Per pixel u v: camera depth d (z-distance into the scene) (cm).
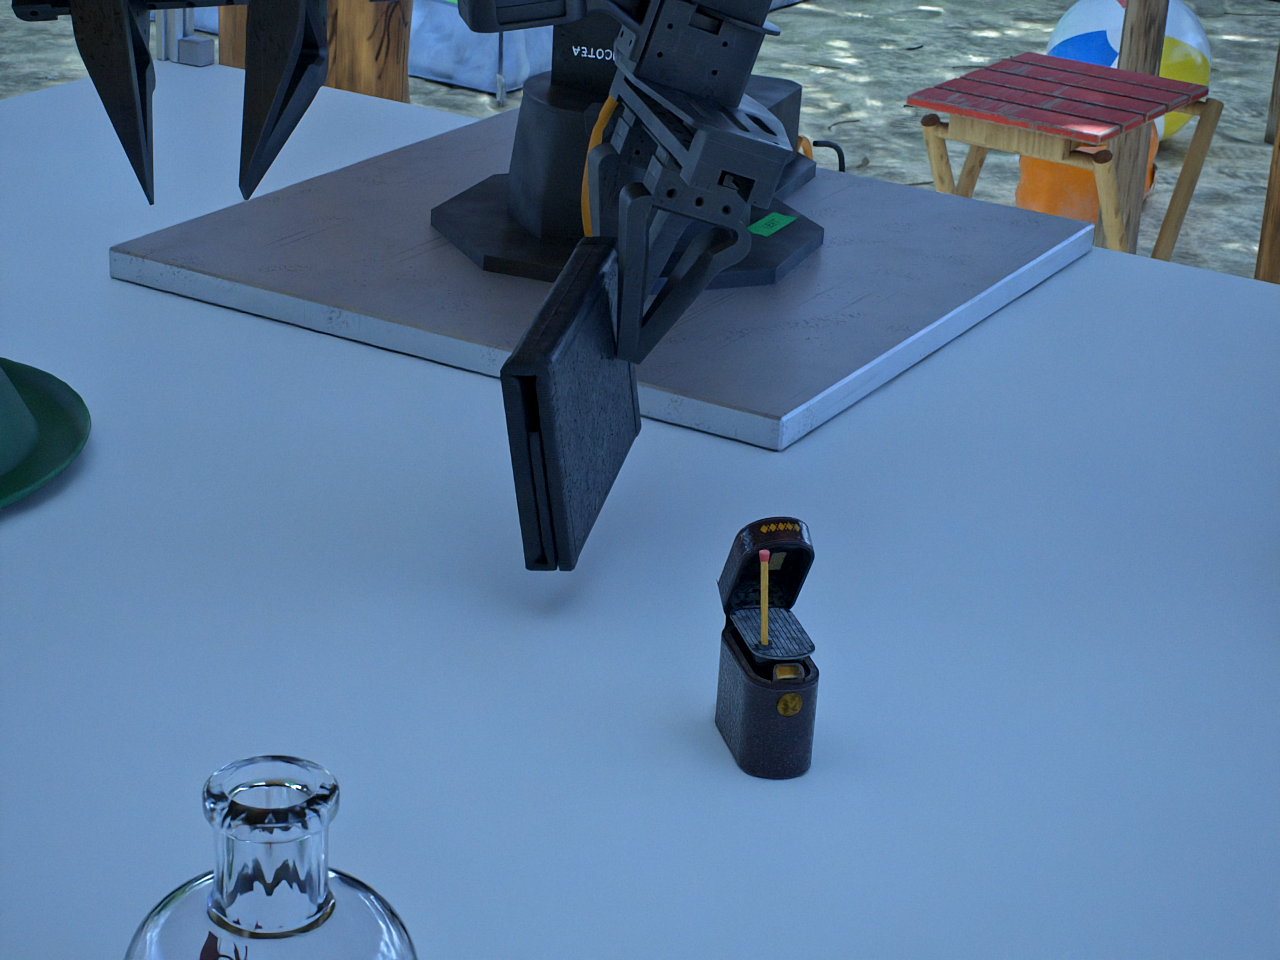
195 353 125.1
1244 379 130.4
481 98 469.3
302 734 89.7
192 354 125.0
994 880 83.1
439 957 77.1
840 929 79.9
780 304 131.9
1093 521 111.8
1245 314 140.4
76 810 84.0
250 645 95.9
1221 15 578.8
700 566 104.9
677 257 135.4
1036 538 109.7
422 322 126.0
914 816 86.7
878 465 116.5
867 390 124.5
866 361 124.4
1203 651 100.1
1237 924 81.5
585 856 83.1
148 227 143.8
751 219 142.8
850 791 88.1
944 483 114.9
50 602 98.3
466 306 128.7
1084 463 118.2
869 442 119.1
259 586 100.7
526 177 137.9
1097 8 449.7
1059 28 455.5
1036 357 131.7
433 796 86.1
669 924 79.6
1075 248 147.1
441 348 125.2
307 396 120.5
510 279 133.2
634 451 116.4
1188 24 448.8
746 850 84.0
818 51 522.8
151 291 133.5
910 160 445.1
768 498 112.1
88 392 119.4
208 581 100.9
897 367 127.3
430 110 171.8
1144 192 422.6
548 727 91.2
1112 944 80.0
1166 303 141.5
